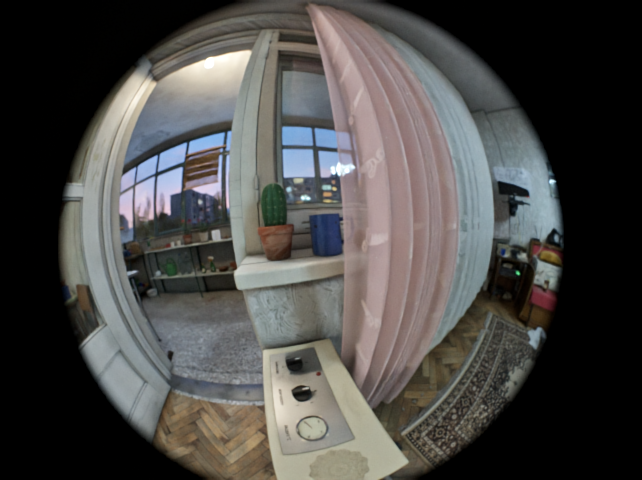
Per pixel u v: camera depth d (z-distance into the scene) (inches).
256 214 14.44
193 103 30.10
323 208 17.13
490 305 25.61
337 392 7.18
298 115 64.09
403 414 11.12
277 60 10.33
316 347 12.42
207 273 66.51
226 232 73.16
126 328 9.32
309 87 41.01
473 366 11.19
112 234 10.27
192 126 46.12
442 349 23.14
